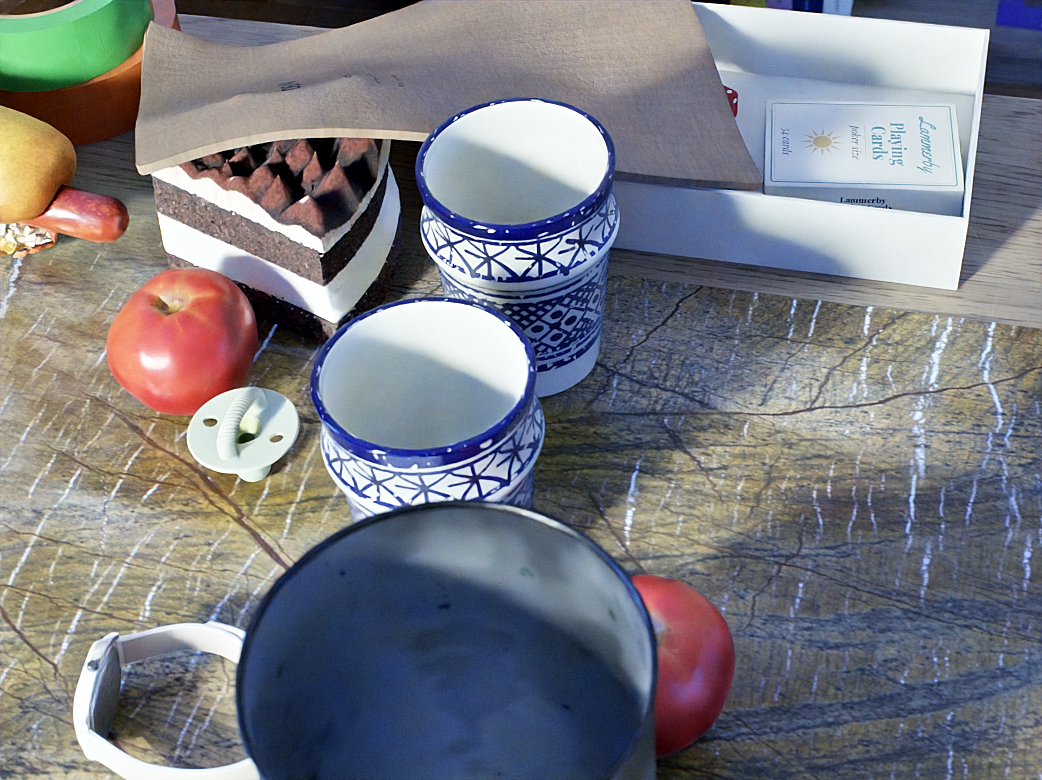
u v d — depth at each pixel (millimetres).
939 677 630
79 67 854
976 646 638
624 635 440
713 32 875
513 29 845
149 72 860
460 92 775
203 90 837
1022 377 730
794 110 835
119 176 864
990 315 759
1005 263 781
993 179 822
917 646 640
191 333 703
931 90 867
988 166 828
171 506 710
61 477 724
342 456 600
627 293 780
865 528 680
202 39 892
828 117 829
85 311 794
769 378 738
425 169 687
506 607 472
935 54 851
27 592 683
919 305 766
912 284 775
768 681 634
